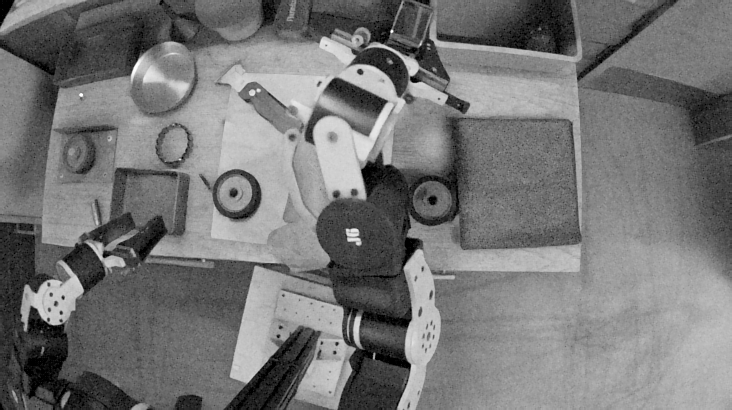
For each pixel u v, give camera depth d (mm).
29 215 968
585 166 1583
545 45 631
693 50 1032
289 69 685
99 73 646
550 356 1549
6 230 1336
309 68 685
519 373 1547
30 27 684
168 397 1541
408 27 446
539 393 1542
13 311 1350
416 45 449
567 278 1563
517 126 664
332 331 1079
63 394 394
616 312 1556
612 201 1576
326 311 1081
